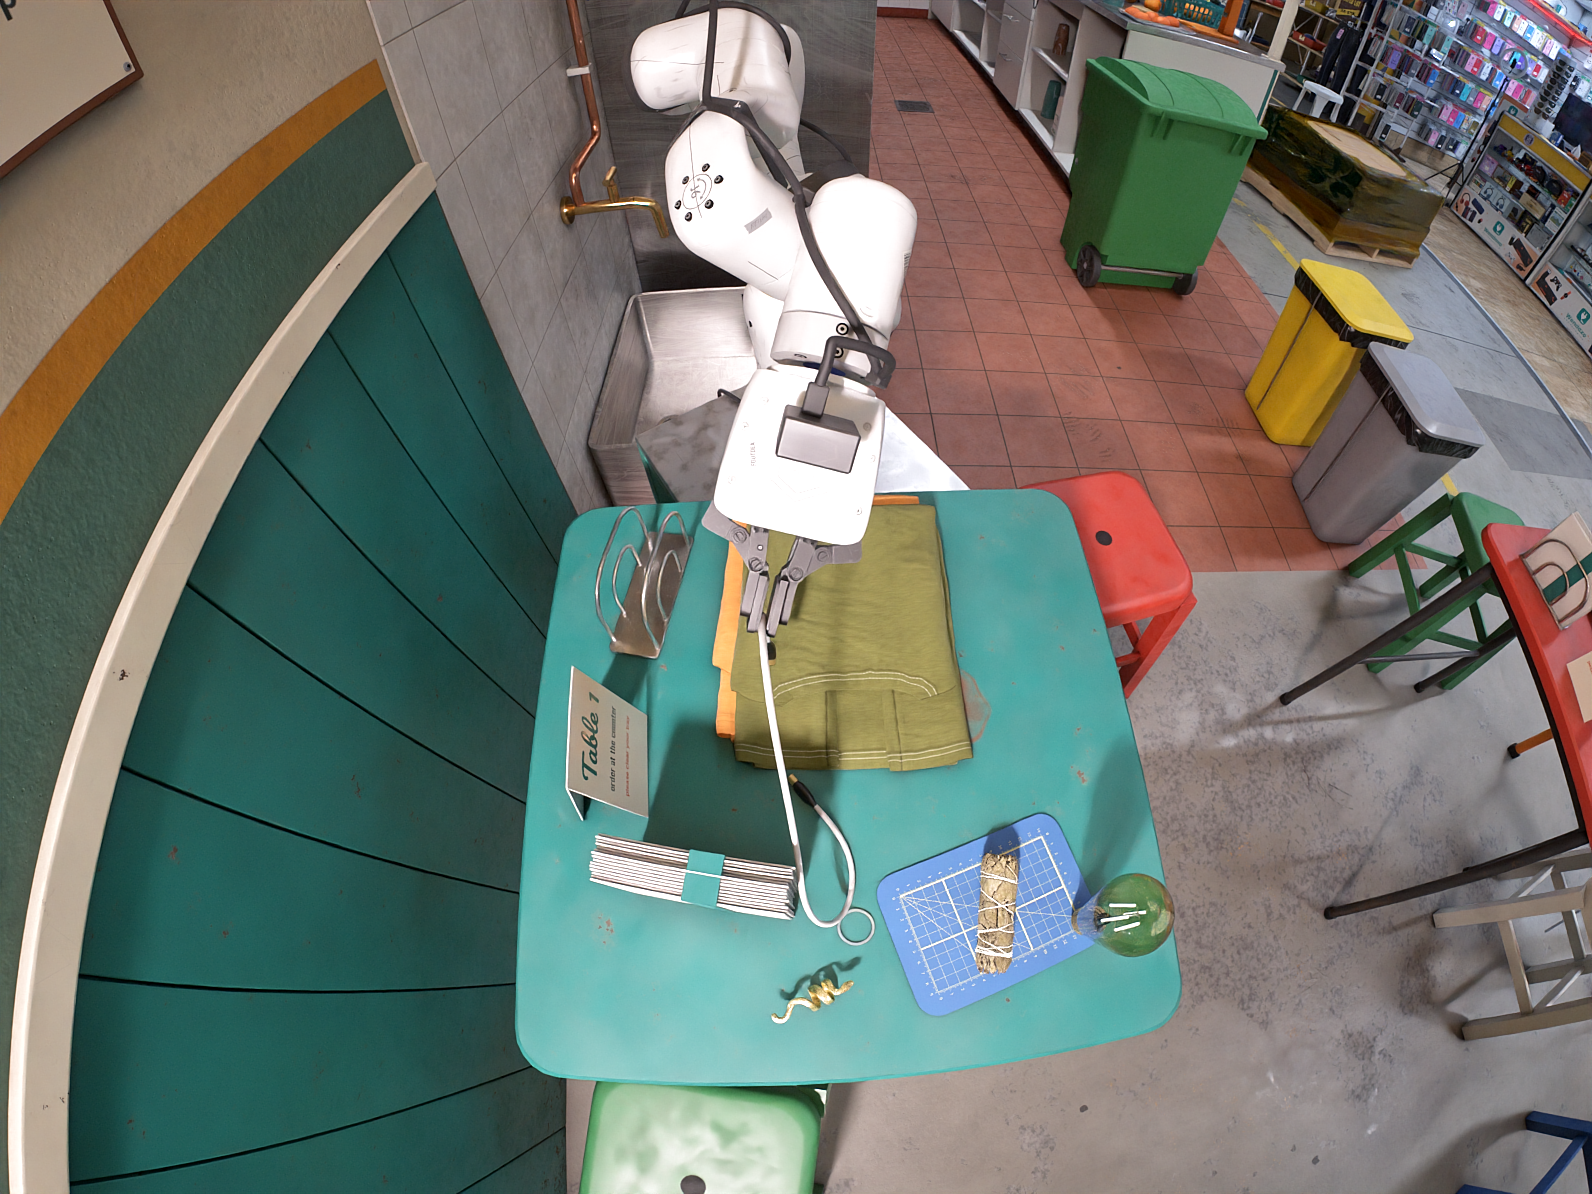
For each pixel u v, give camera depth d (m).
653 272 1.722
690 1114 0.614
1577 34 2.269
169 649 0.337
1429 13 2.876
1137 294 2.192
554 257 1.108
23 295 0.193
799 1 1.089
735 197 0.369
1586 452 1.953
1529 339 2.472
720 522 0.423
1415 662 1.391
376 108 0.521
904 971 0.486
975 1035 0.456
